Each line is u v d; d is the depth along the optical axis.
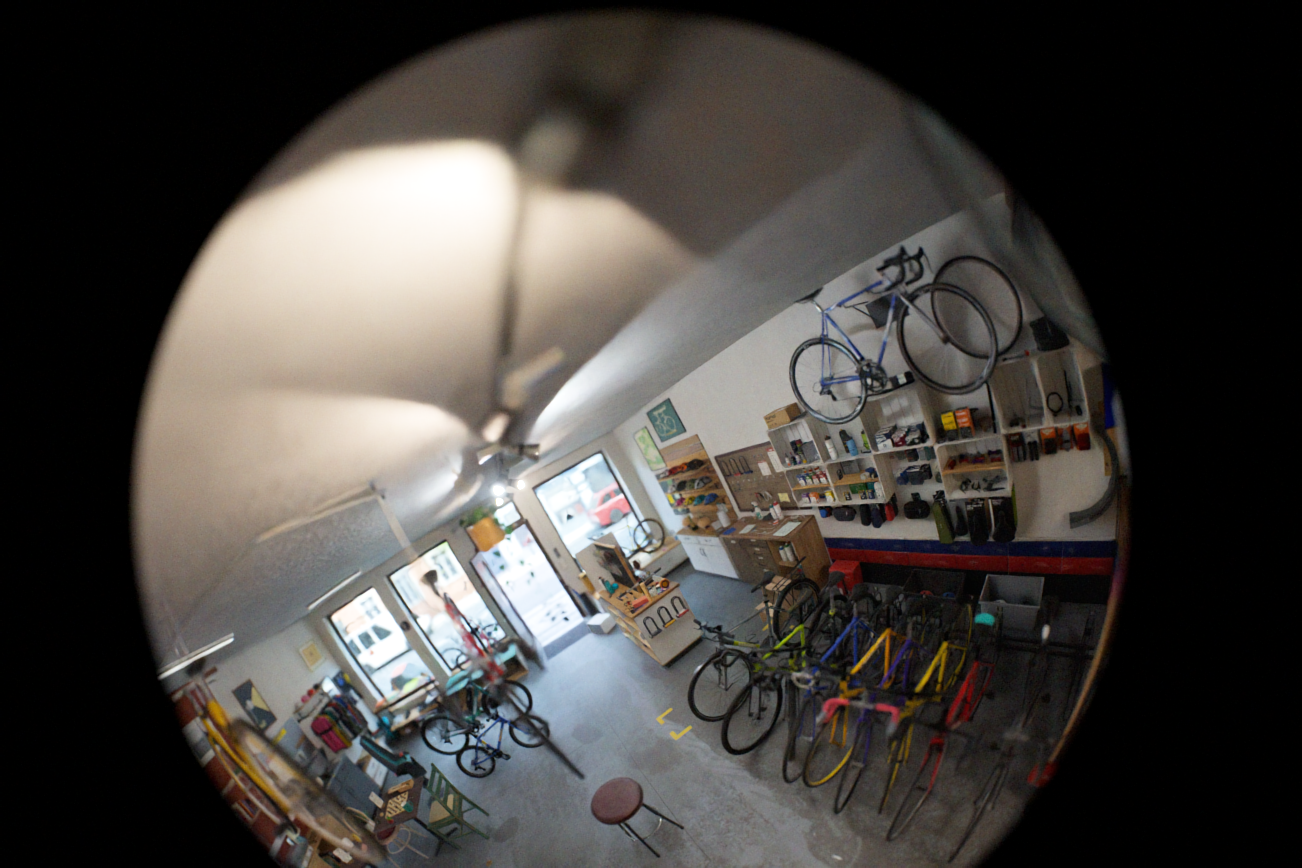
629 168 0.445
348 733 3.533
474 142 0.257
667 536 7.545
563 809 2.423
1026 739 0.517
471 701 3.954
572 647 5.777
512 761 3.379
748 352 3.266
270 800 0.554
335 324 0.425
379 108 0.123
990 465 1.514
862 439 2.661
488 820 2.476
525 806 2.583
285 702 2.895
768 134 0.406
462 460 2.170
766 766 2.058
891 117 0.289
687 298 1.373
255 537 0.837
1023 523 1.506
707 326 2.085
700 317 1.794
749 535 4.136
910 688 1.218
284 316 0.310
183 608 0.594
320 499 1.077
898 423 2.256
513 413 1.067
